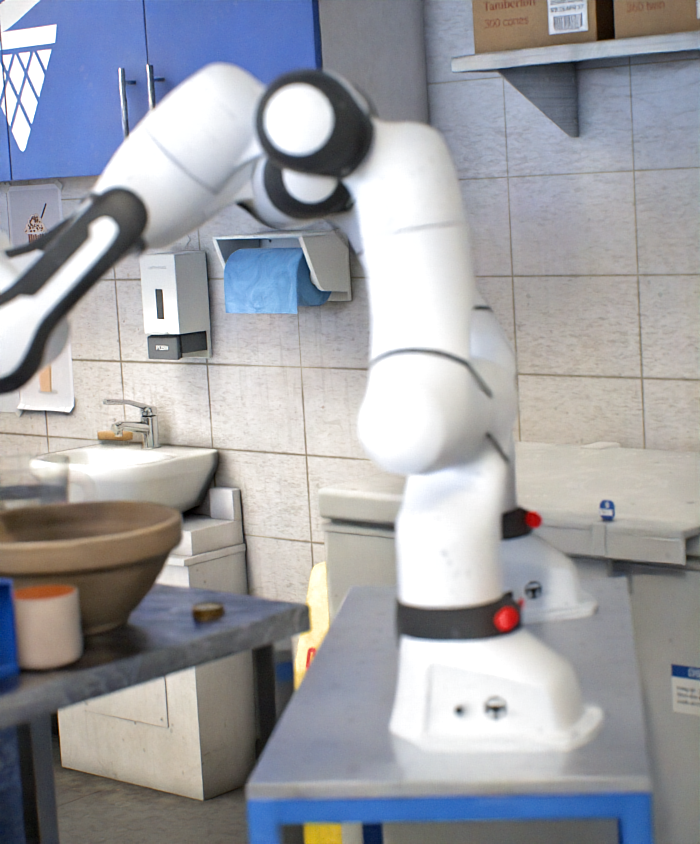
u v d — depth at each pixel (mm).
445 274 1967
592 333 3830
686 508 3047
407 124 1987
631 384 3785
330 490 3428
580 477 3402
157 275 4478
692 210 3647
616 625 2465
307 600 4063
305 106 1911
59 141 4288
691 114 3622
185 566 4414
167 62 4034
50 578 2231
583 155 3792
